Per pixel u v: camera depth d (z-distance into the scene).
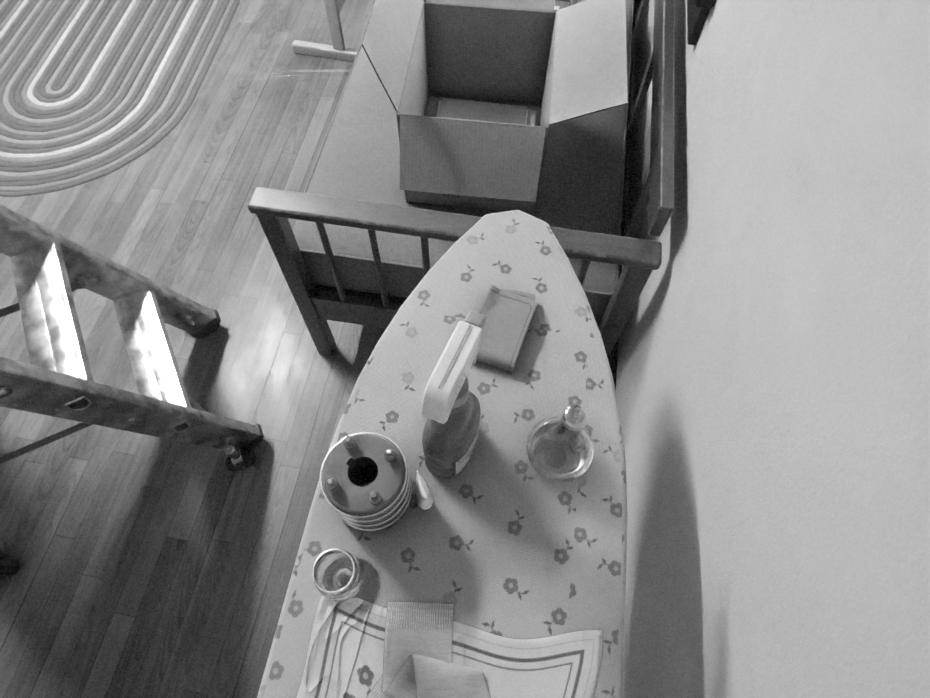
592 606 0.625
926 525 0.386
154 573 1.447
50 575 1.444
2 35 2.376
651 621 0.916
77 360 1.123
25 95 2.214
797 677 0.504
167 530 1.494
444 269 0.822
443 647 0.604
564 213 1.373
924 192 0.438
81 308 1.793
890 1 0.520
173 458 1.579
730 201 0.853
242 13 2.448
